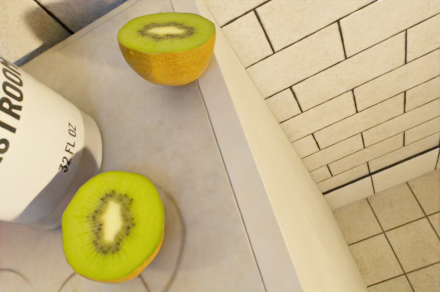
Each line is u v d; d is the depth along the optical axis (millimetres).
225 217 214
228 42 380
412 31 477
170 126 252
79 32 329
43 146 218
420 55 525
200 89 254
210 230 214
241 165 221
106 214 202
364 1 412
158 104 263
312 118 591
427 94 624
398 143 764
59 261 249
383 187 959
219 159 229
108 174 215
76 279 238
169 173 239
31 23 329
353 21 433
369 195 984
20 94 209
